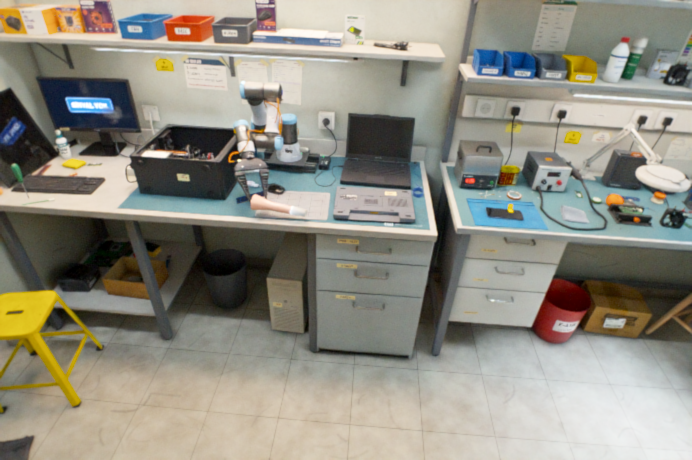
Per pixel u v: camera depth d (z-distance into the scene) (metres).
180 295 2.514
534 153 2.010
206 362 2.128
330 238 1.741
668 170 1.519
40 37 1.751
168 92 2.121
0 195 1.785
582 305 2.273
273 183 1.906
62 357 2.115
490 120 2.046
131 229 1.807
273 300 2.174
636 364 2.208
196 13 1.896
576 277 2.551
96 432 1.805
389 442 1.821
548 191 1.963
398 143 2.087
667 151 2.066
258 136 1.780
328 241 1.750
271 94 1.747
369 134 2.088
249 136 1.706
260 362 2.141
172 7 1.888
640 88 1.682
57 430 1.803
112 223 2.643
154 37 1.749
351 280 1.868
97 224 2.554
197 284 2.598
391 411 1.943
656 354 2.267
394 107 2.083
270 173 2.031
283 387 2.027
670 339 2.359
